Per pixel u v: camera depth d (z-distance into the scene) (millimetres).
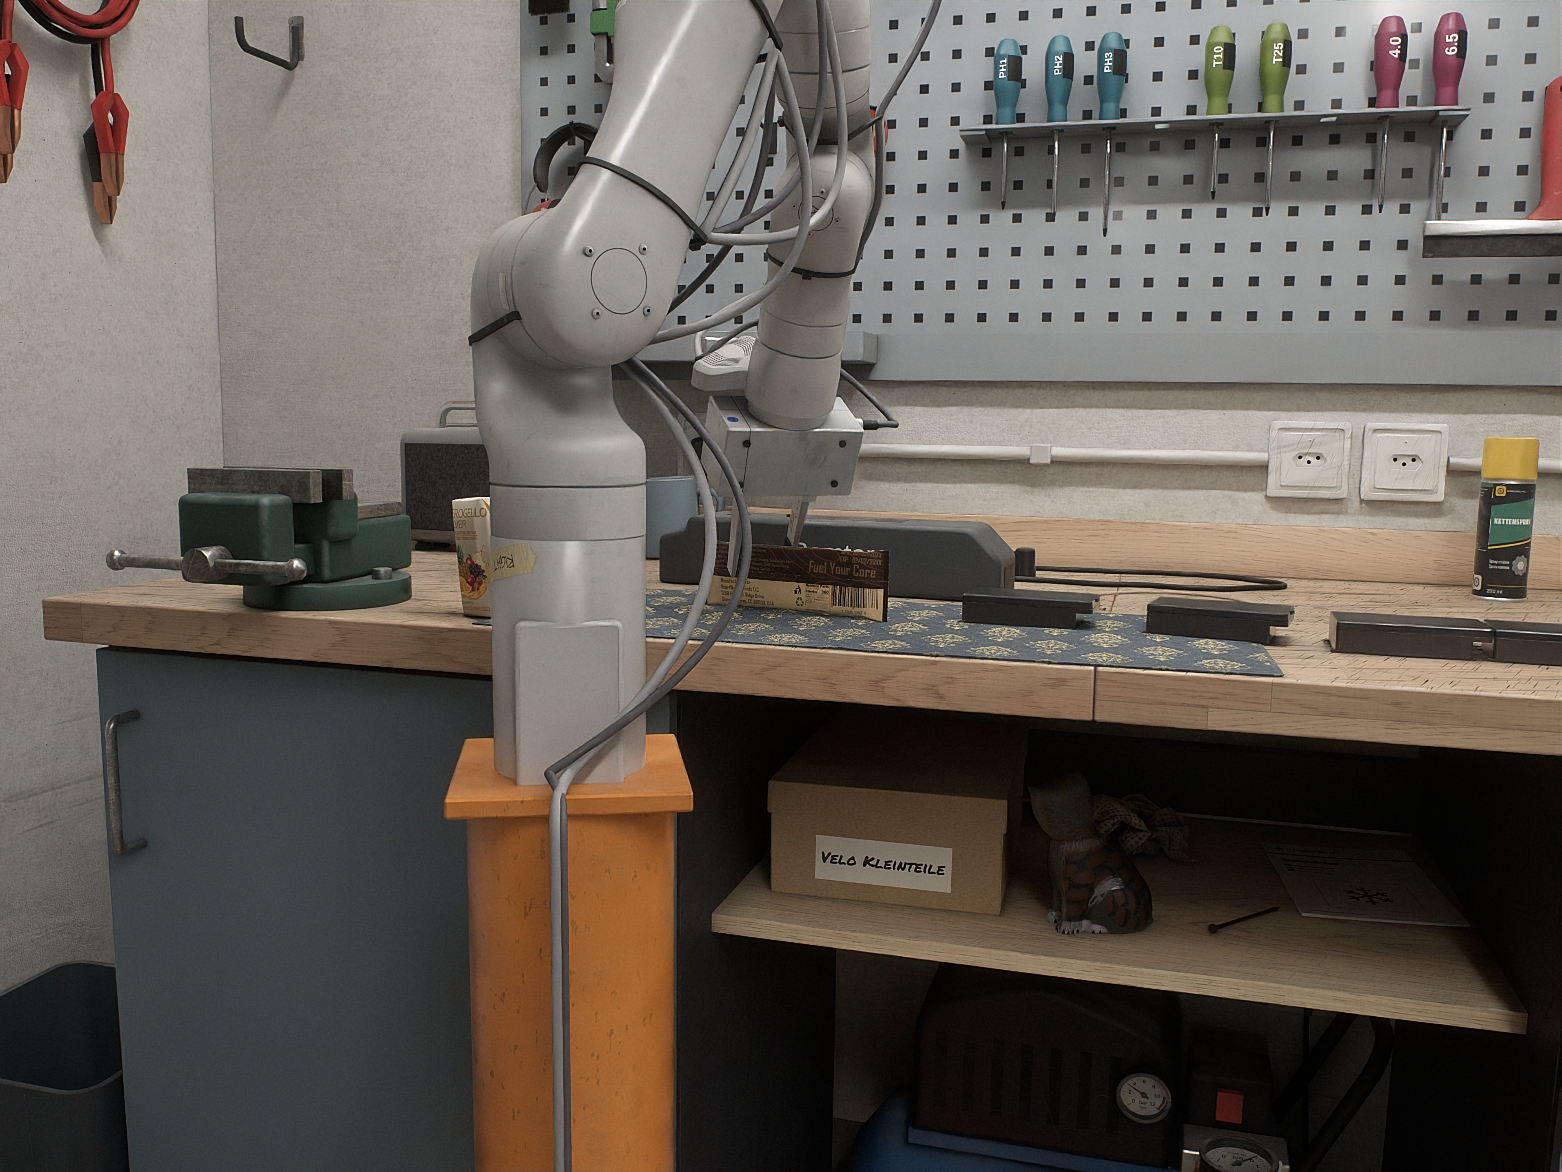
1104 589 1348
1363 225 1401
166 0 1725
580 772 745
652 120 714
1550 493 1397
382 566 1221
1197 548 1493
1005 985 1345
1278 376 1445
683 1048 1135
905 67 954
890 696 965
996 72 1452
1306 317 1429
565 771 720
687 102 724
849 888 1229
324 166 1776
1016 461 1557
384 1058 1196
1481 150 1359
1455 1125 1201
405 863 1163
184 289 1790
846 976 1702
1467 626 966
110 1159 1347
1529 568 1396
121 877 1260
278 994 1222
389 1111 1202
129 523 1715
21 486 1546
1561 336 1359
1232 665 922
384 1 1720
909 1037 1687
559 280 691
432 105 1718
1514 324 1371
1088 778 1537
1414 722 863
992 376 1535
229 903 1225
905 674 959
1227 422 1483
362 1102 1210
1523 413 1395
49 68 1550
